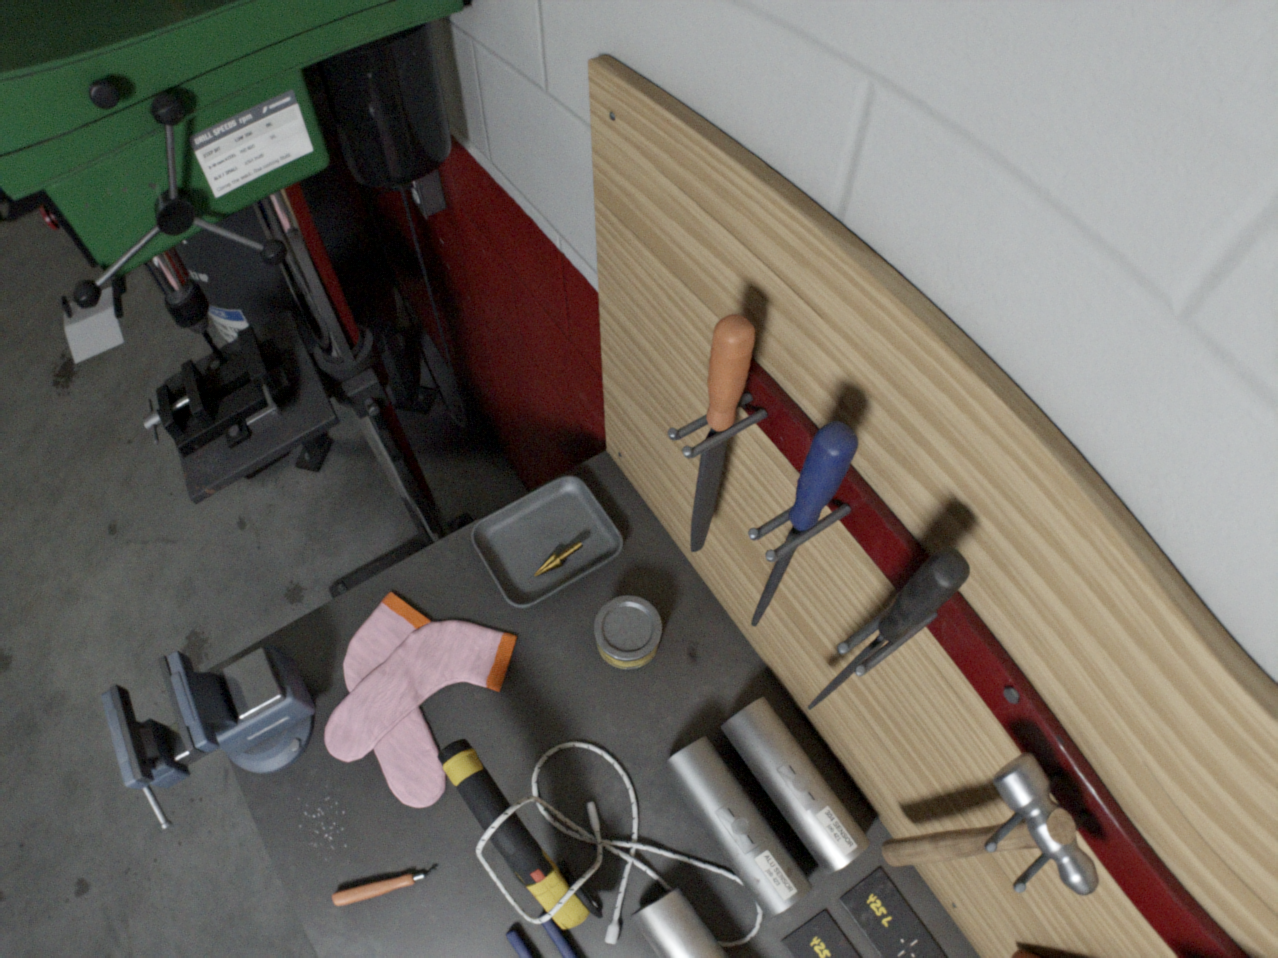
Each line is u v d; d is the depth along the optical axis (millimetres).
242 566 1925
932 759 588
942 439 396
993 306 337
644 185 554
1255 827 279
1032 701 406
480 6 677
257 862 1506
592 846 770
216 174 677
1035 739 412
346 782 801
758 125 425
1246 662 263
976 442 371
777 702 854
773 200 423
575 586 935
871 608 570
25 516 2009
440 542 967
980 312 347
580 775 813
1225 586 266
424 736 827
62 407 2254
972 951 680
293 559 1938
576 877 751
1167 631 288
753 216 451
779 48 366
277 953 1390
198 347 2369
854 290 402
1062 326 301
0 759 1591
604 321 790
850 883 737
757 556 735
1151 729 320
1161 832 338
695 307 589
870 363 424
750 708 790
